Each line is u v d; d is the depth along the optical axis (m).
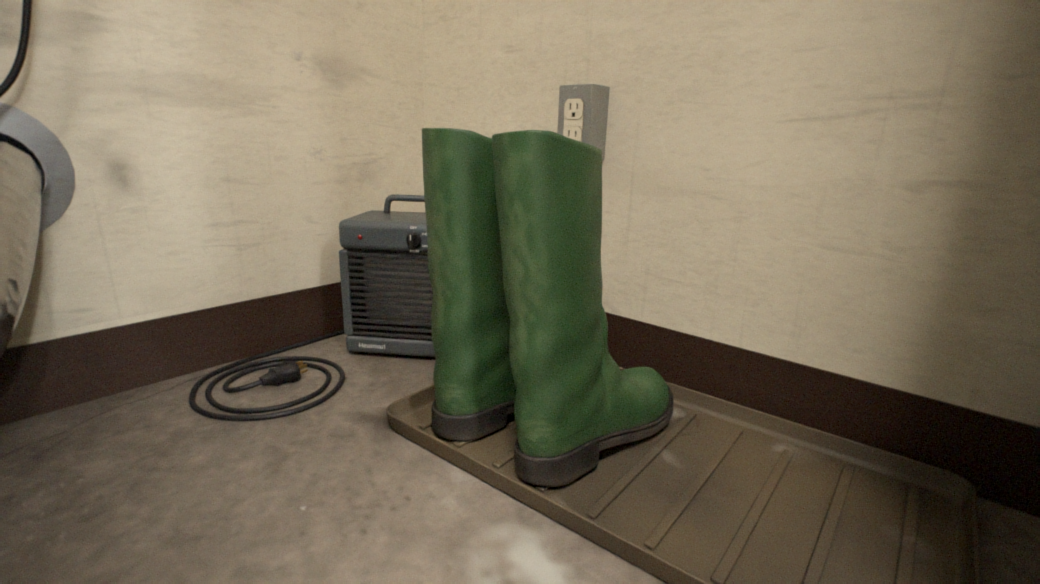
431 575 0.464
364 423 0.705
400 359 0.911
